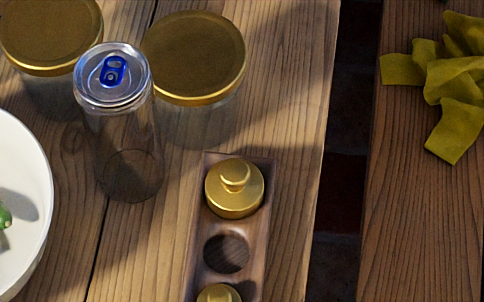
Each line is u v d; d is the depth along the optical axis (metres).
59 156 0.807
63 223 0.777
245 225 0.738
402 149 1.166
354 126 1.701
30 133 0.717
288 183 0.796
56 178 0.797
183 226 0.777
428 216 1.123
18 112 0.827
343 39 1.791
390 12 1.265
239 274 0.719
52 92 0.837
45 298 0.746
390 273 1.088
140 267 0.759
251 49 0.860
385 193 1.137
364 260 1.096
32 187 0.753
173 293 0.749
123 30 0.869
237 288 0.714
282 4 0.885
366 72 1.758
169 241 0.770
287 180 0.797
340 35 1.795
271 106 0.832
